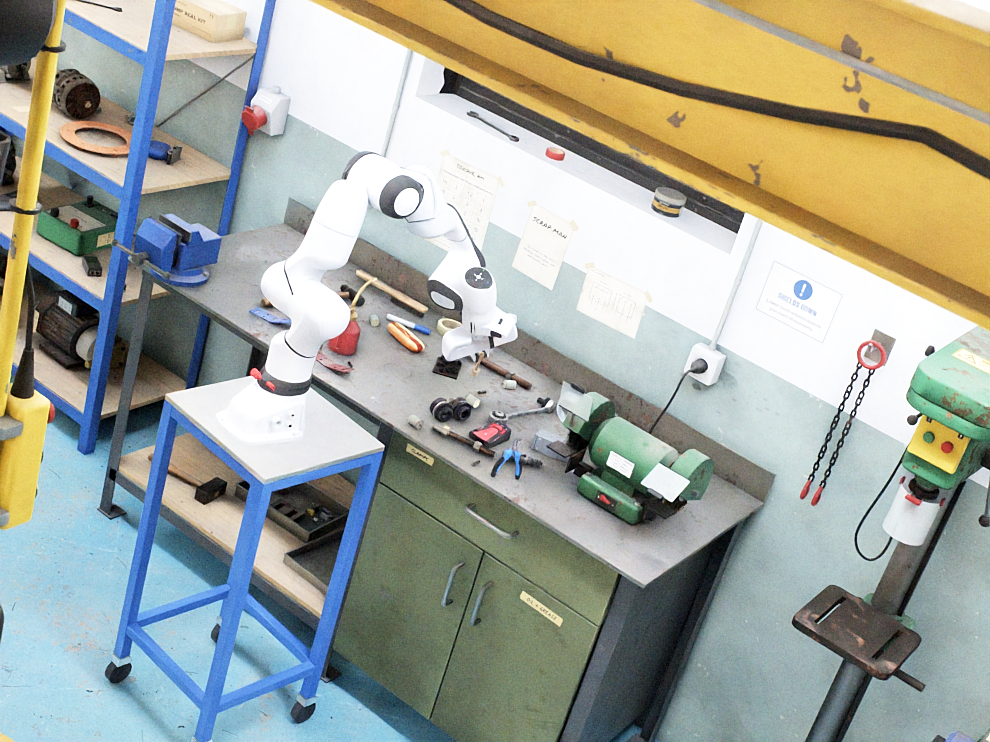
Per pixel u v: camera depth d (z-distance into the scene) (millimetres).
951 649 3805
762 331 3921
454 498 3792
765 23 875
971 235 922
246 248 4533
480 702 3889
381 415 3849
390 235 4580
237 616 3596
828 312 3801
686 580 4017
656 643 4069
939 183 927
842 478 3879
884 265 922
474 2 992
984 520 3344
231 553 4353
